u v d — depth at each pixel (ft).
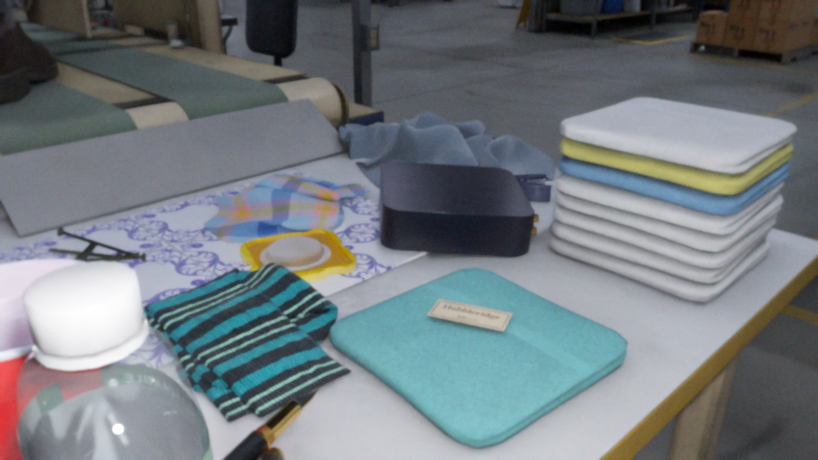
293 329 1.625
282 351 1.536
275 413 1.301
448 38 26.704
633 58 22.866
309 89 3.303
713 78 19.803
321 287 1.875
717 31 23.374
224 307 1.662
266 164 2.811
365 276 1.938
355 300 1.834
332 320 1.681
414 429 1.357
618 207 1.898
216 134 2.823
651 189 1.821
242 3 39.847
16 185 2.296
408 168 2.366
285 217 2.244
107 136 2.596
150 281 1.896
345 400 1.439
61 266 1.170
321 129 3.094
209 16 4.386
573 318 1.658
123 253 2.014
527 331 1.595
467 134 3.040
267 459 1.181
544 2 28.097
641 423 1.392
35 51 3.207
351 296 1.854
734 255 1.843
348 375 1.521
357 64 10.029
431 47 24.504
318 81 3.380
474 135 3.047
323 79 3.411
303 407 1.340
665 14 36.201
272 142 2.915
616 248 1.956
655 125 1.925
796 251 2.144
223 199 2.343
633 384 1.498
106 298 0.662
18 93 2.899
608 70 20.704
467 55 22.945
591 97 17.161
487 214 2.024
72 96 2.991
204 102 2.953
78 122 2.615
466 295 1.752
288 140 2.961
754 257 2.013
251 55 22.621
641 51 24.328
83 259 1.929
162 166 2.596
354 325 1.625
